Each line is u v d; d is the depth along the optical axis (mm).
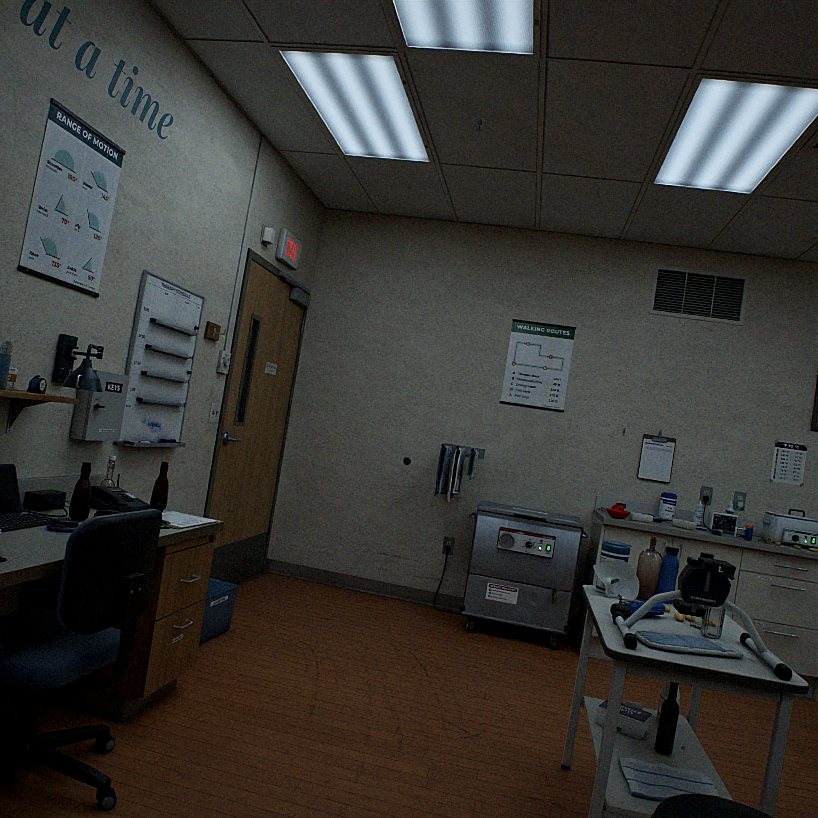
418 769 2527
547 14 2491
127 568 1965
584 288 4977
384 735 2770
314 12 2719
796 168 3369
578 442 4922
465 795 2388
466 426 5065
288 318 4931
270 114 3762
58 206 2493
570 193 4232
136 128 2877
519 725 3080
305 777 2341
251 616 4073
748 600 4128
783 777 2896
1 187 2218
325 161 4351
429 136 3726
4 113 2177
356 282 5271
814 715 3780
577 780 2623
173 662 2689
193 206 3436
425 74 3080
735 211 4064
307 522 5228
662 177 3756
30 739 2014
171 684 2861
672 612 2481
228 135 3668
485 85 3093
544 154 3730
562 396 4957
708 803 1546
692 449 4786
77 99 2498
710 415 4779
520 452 4988
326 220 5341
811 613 4062
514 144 3666
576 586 4867
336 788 2302
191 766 2286
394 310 5207
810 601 4067
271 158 4247
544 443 4963
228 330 4013
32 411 2531
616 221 4593
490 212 4834
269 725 2693
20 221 2326
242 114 3783
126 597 1945
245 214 4020
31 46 2236
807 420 4666
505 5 2479
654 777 2062
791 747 3255
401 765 2538
